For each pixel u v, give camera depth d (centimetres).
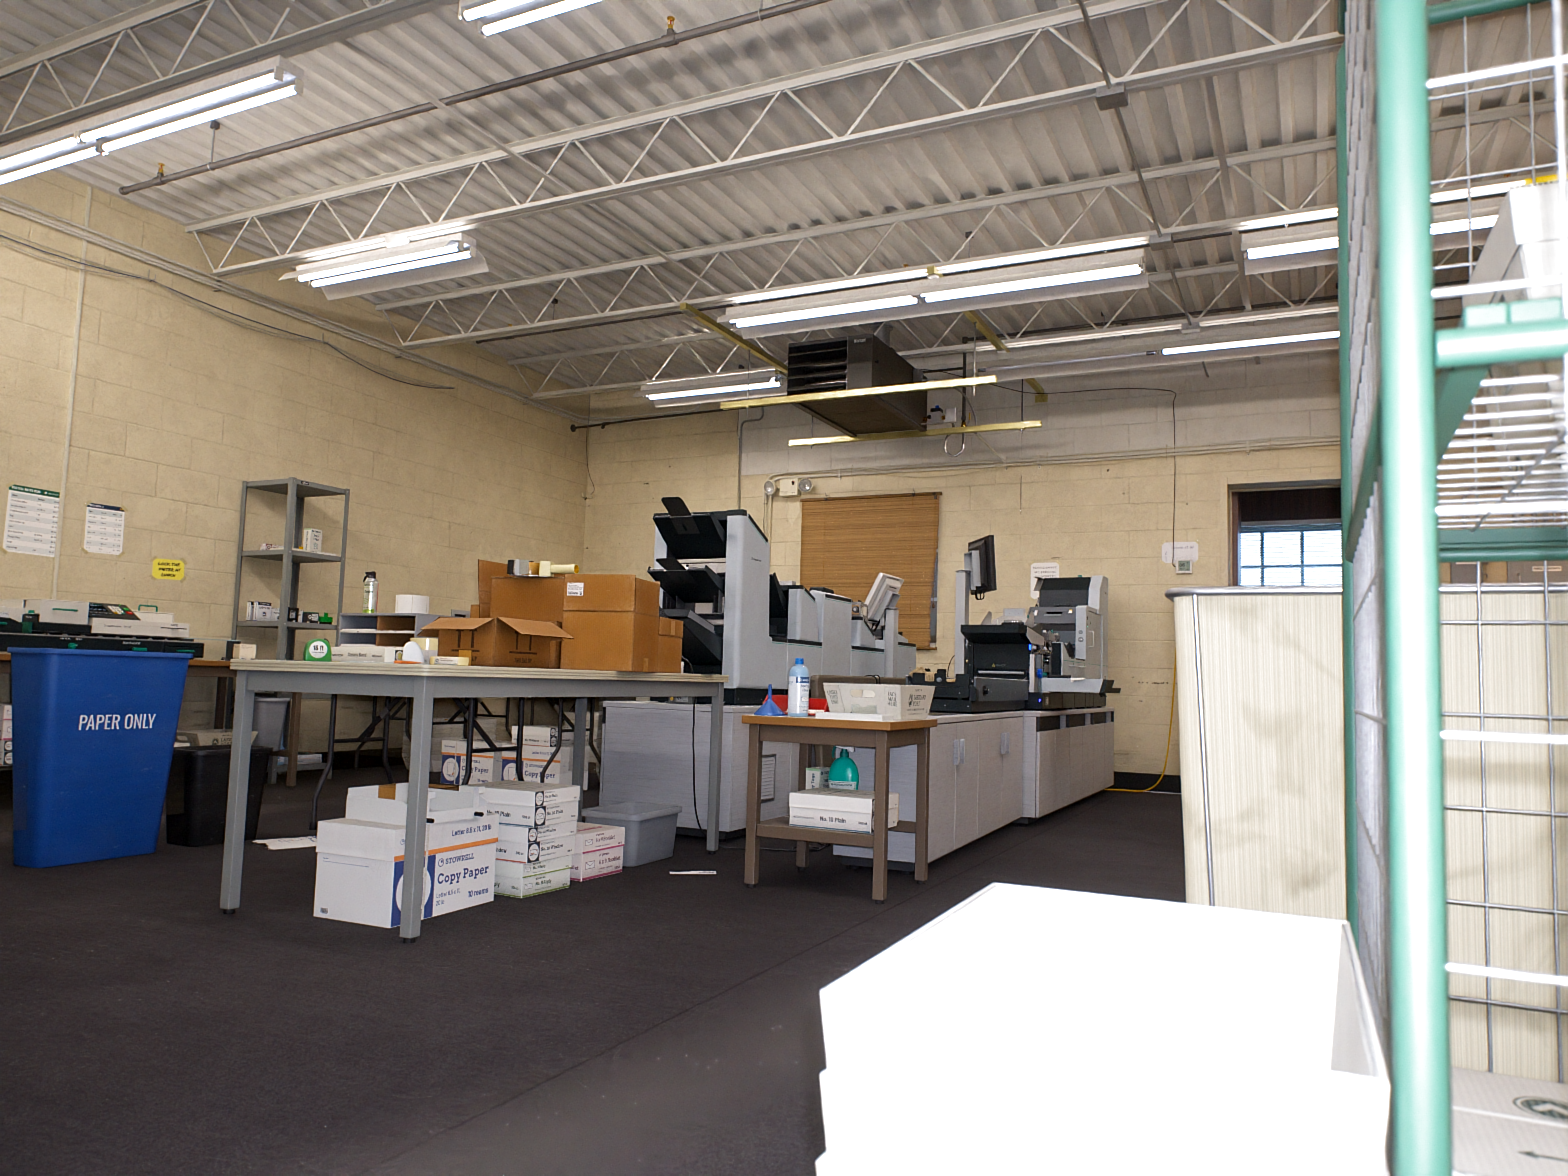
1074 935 111.3
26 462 579.7
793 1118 179.6
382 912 303.8
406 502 822.2
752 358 902.6
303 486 686.7
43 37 469.2
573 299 779.2
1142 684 787.8
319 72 489.2
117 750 395.0
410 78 496.6
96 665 386.7
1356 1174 60.3
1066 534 821.9
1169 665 780.7
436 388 851.7
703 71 483.9
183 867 382.7
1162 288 728.3
